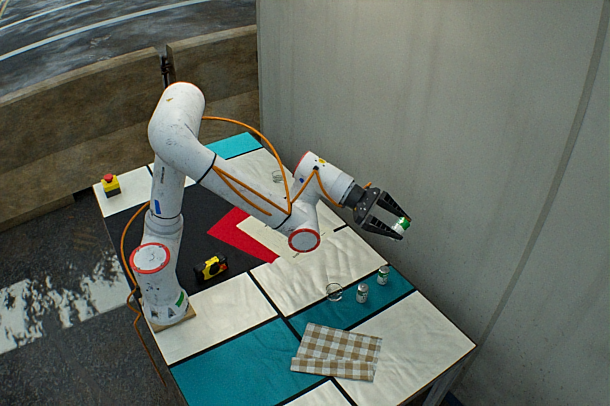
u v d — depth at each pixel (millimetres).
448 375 1278
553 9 786
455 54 1082
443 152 1258
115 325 2034
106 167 2857
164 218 1174
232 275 1397
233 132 3293
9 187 2505
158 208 1154
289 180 1799
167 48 2931
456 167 1233
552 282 1043
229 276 1393
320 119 1777
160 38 5528
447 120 1201
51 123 2565
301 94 1831
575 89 818
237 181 955
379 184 1588
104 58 5020
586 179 867
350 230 1577
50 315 2030
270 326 1249
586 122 821
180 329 1221
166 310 1189
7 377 1682
